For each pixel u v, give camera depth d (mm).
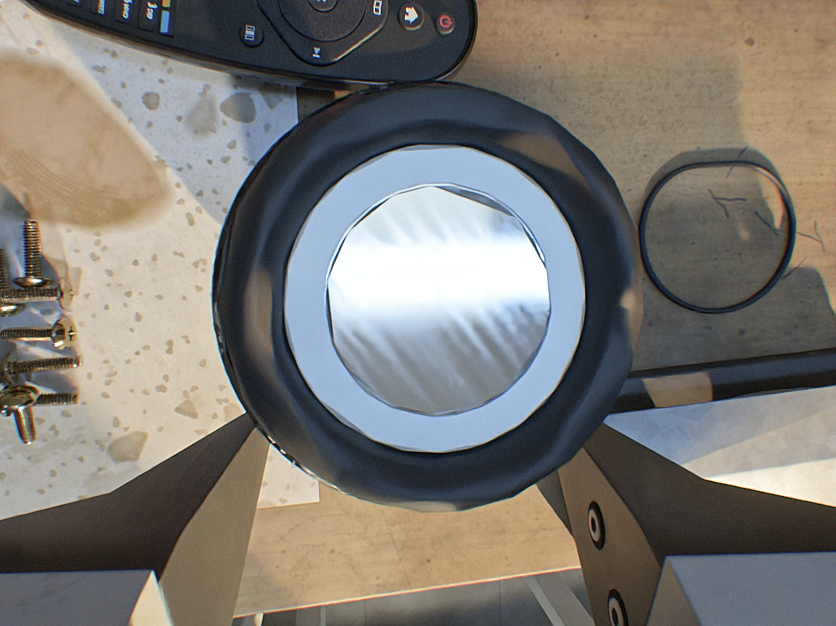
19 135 226
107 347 239
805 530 79
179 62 220
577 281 94
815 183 295
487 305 92
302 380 86
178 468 99
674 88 276
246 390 80
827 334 304
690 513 83
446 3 230
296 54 220
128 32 210
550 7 262
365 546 267
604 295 90
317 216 85
